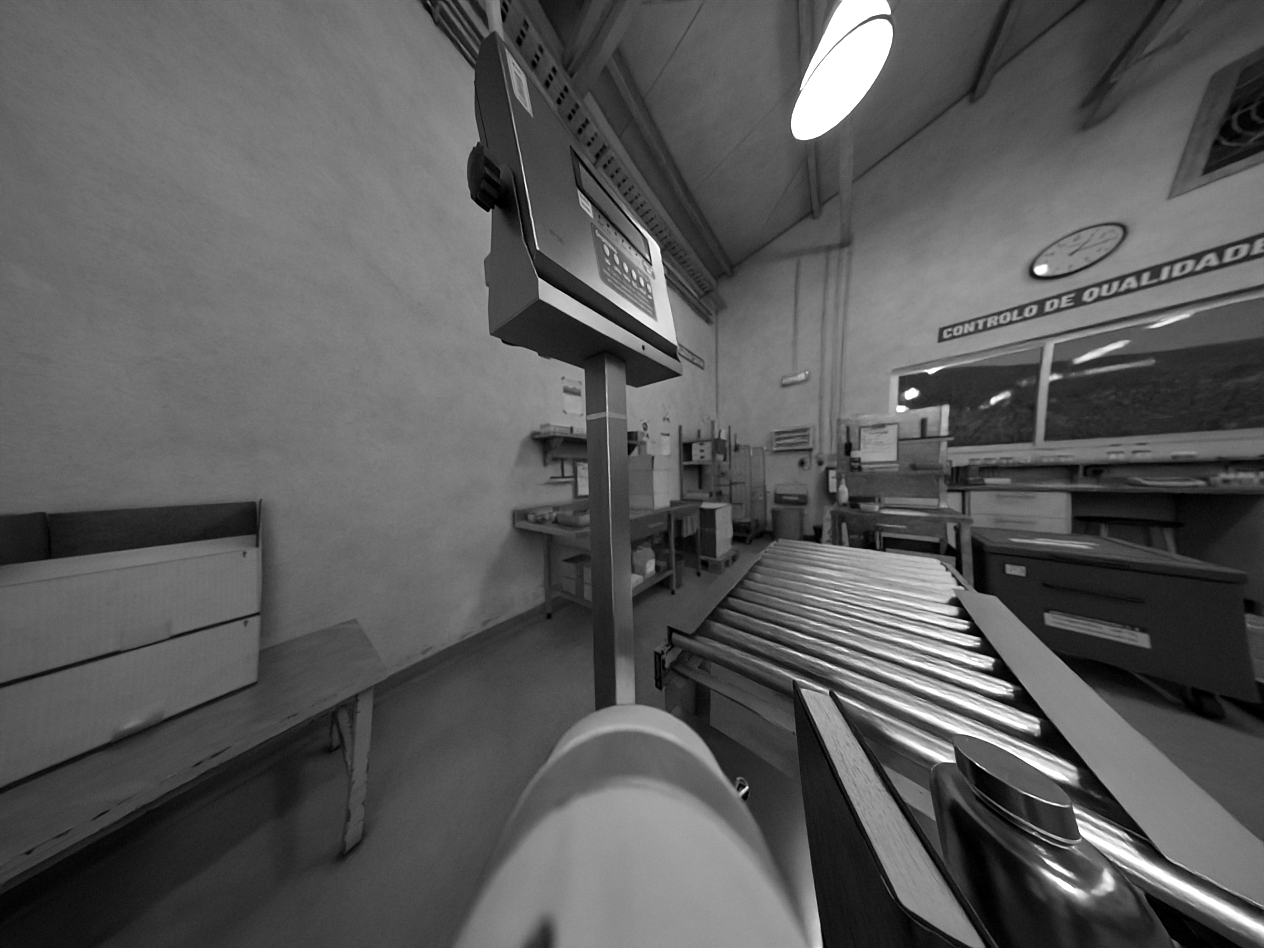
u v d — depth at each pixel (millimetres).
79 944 988
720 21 2605
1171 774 418
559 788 71
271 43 1397
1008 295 3291
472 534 1876
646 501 2467
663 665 658
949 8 2944
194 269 1201
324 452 1387
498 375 2012
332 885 951
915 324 3641
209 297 1214
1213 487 2569
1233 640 1542
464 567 1840
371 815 1083
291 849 1045
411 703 1511
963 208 3471
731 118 3111
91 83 1146
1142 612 1620
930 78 3302
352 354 1462
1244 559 2547
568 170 394
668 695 693
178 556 934
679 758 78
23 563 887
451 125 1853
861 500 3977
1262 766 1424
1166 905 471
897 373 3818
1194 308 2918
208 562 948
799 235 4335
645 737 83
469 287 1877
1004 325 3296
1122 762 422
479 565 1911
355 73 1565
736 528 4308
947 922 184
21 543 945
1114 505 3028
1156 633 1611
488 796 1083
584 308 365
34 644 829
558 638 1974
